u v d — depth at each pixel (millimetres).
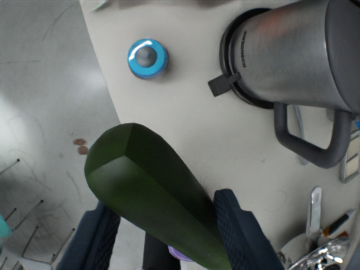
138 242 1546
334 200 421
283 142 252
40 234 1502
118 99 318
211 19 288
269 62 194
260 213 405
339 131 149
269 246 73
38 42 1045
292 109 339
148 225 96
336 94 126
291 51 153
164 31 290
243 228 86
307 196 404
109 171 76
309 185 395
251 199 391
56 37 1051
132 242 1544
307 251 304
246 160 363
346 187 414
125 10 276
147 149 82
